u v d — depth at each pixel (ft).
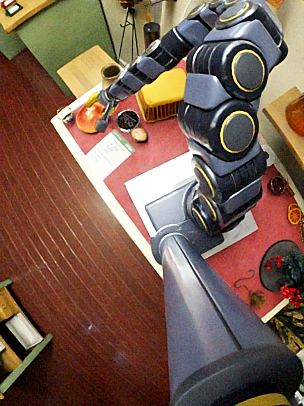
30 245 4.569
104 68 1.749
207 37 0.526
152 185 2.008
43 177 4.618
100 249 4.493
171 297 0.442
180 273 0.535
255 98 0.536
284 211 1.992
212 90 0.504
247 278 1.973
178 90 1.815
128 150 2.085
